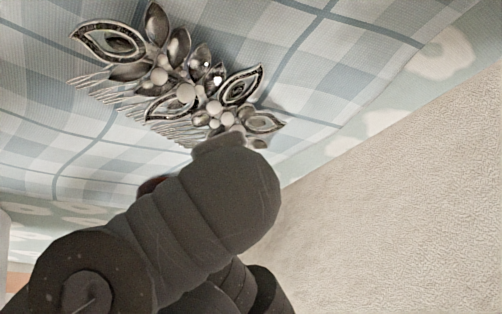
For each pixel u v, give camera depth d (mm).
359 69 144
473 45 136
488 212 183
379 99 169
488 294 172
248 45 132
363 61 140
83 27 103
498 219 178
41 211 286
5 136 181
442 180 212
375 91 156
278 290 65
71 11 114
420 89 162
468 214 193
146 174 227
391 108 176
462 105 211
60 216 298
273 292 64
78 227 327
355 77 148
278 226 344
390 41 133
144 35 126
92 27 104
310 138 196
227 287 54
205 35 126
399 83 158
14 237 355
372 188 258
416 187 227
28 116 165
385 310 224
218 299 50
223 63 138
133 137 188
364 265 248
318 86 156
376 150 263
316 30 126
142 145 196
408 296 213
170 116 146
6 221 279
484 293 174
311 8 118
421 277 209
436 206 212
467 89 210
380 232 243
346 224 272
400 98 168
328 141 203
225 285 54
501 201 178
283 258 326
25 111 162
